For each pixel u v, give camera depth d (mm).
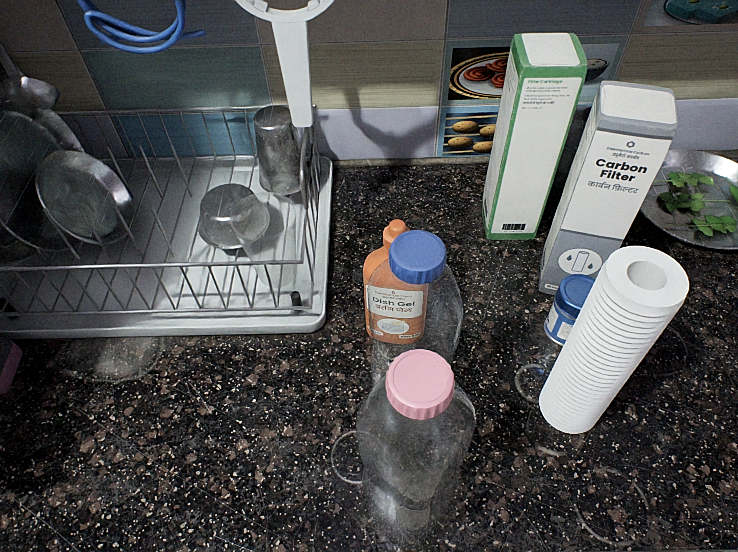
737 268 712
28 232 654
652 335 428
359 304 692
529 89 570
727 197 793
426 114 792
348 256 742
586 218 583
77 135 815
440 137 825
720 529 518
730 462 557
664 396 604
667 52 720
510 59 601
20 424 603
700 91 766
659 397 603
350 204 805
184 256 746
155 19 679
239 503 545
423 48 712
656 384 613
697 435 575
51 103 603
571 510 532
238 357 649
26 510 546
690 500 535
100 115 791
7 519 541
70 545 524
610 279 414
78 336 664
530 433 582
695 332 654
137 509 543
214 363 644
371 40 705
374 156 851
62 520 539
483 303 688
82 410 611
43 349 662
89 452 581
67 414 609
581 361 484
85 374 640
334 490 550
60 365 648
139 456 577
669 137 489
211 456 575
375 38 702
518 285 704
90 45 706
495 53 718
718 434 576
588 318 455
